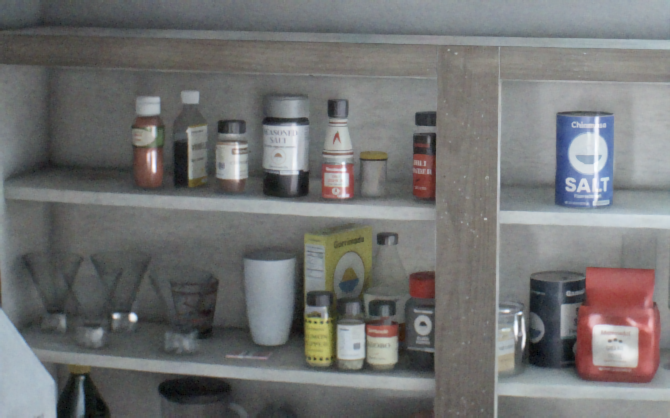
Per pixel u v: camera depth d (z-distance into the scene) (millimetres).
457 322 2465
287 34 2702
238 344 2677
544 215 2464
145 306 2822
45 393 1917
